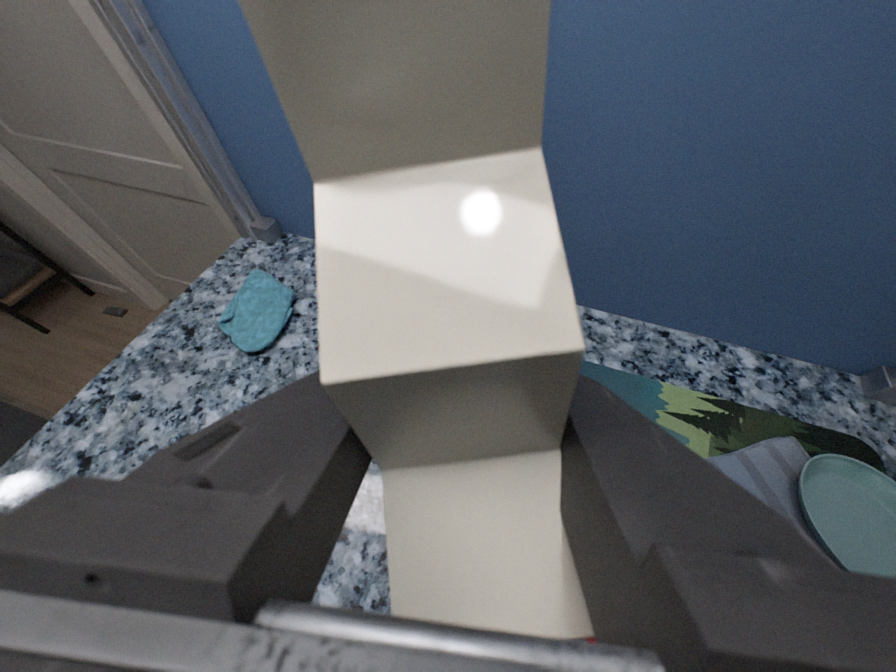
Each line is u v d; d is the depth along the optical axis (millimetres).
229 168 610
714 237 426
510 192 74
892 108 290
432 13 59
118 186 1139
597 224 465
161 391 518
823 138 320
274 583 52
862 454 446
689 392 499
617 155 390
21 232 1543
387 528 96
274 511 50
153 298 1737
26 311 1782
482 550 93
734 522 63
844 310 442
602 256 502
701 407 486
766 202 377
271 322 554
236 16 413
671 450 82
